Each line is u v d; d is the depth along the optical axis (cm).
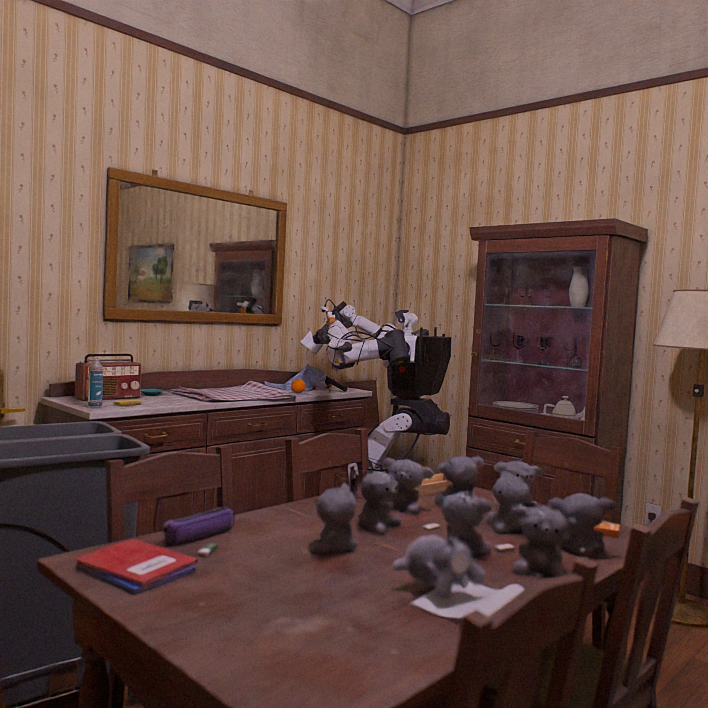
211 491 309.6
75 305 308.0
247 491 324.1
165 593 134.6
